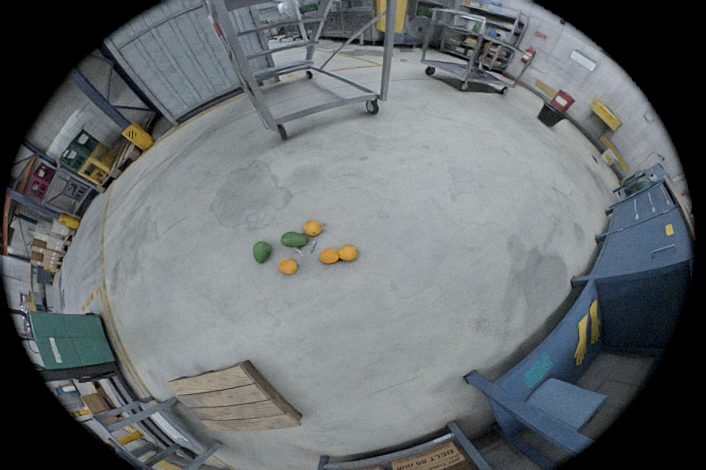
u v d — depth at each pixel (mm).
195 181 871
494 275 668
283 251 732
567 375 311
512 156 856
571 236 691
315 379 580
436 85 1134
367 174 818
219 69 785
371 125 924
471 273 677
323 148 877
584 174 841
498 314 619
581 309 418
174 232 783
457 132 907
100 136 810
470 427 420
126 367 514
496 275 668
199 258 737
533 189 784
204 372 551
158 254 753
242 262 725
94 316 543
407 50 1708
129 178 989
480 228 729
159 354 586
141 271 728
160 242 772
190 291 694
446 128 917
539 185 792
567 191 781
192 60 533
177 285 703
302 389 565
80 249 829
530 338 562
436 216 751
